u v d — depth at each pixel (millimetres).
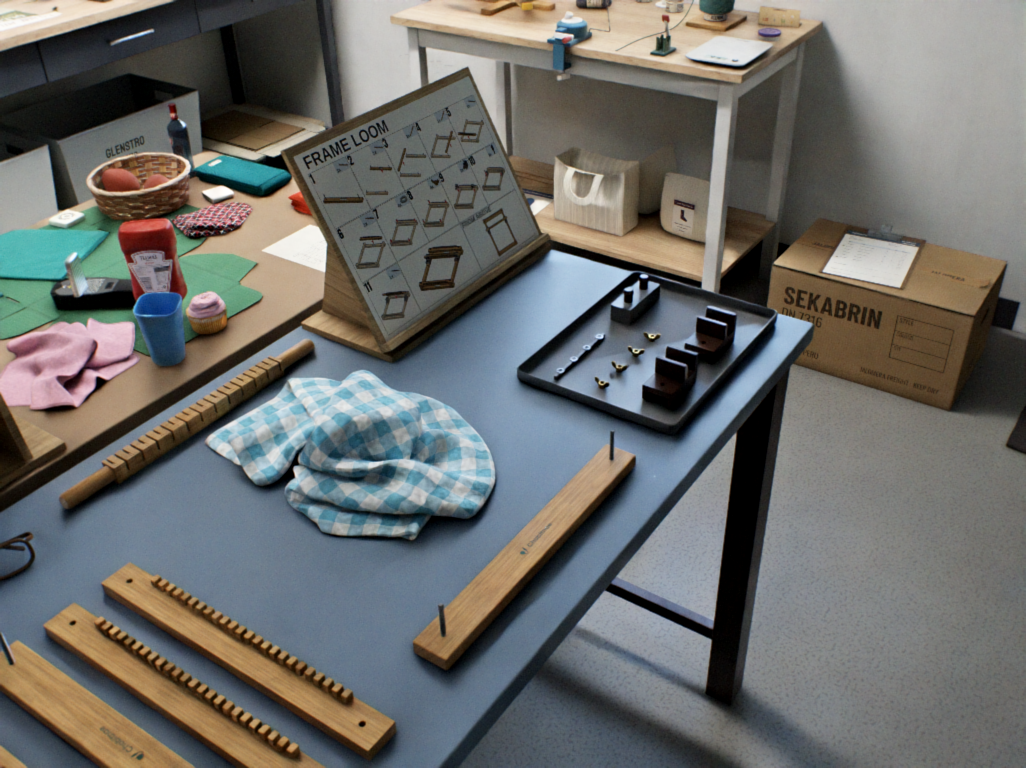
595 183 3216
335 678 1055
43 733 1009
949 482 2595
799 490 2586
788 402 2900
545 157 3897
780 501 2553
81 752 983
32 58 3083
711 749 1968
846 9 3004
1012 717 2009
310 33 4288
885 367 2888
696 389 1460
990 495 2550
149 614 1117
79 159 3492
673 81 2816
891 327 2818
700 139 3483
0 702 1041
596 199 3293
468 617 1091
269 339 1639
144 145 3695
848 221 3319
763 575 2345
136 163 2096
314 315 1645
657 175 3368
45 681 1036
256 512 1272
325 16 4012
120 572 1169
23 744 999
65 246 1887
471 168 1720
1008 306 3150
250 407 1459
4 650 1041
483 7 3273
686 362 1453
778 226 3384
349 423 1271
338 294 1609
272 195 2072
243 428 1404
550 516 1220
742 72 2664
